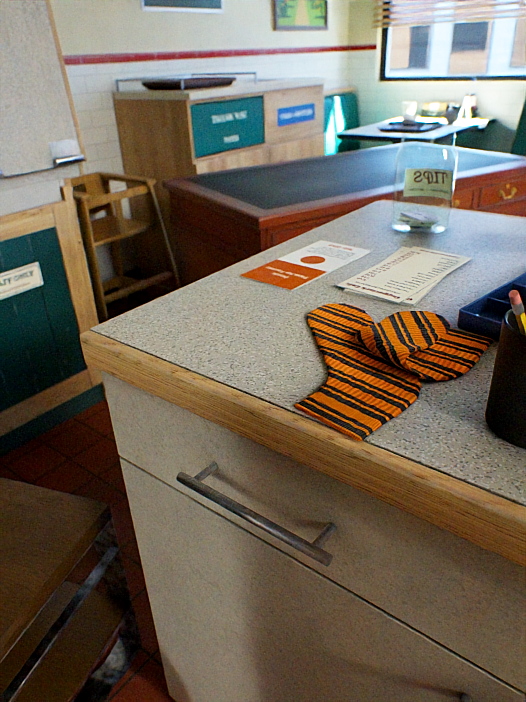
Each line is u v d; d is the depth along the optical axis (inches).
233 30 126.34
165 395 23.94
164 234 99.06
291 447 20.03
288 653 27.86
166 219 110.55
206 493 23.32
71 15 95.92
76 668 41.76
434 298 28.68
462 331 24.90
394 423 19.29
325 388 21.17
